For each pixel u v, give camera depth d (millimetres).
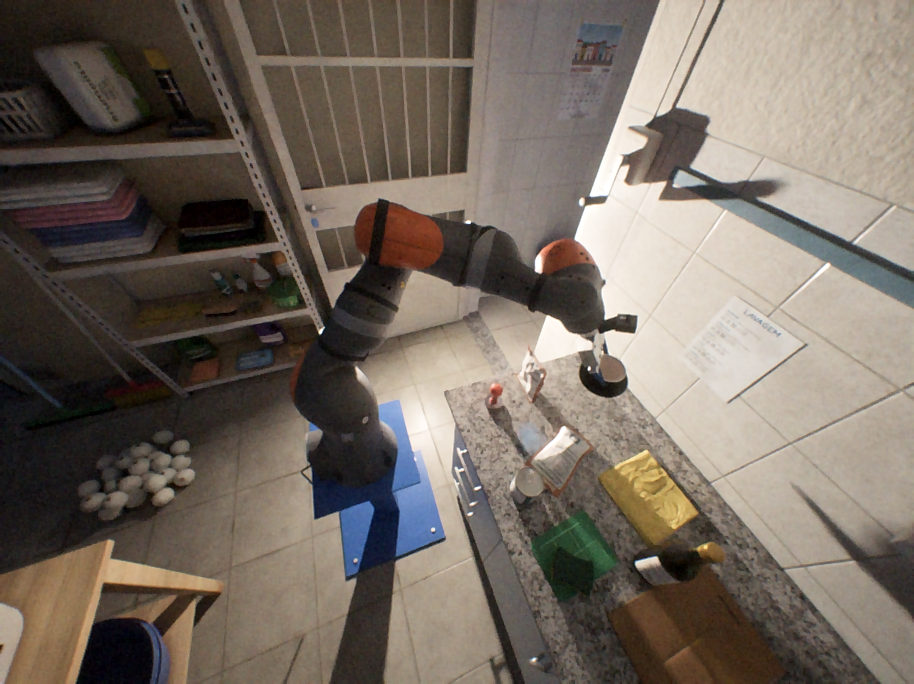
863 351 507
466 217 1871
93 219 1200
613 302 984
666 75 689
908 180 433
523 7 1432
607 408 1035
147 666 1055
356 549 1462
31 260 1187
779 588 700
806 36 488
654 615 686
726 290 674
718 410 754
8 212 1111
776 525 694
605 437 965
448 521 1572
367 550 1462
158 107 1249
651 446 954
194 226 1341
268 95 1165
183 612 1178
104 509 1427
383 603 1350
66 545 1420
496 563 1110
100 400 1895
